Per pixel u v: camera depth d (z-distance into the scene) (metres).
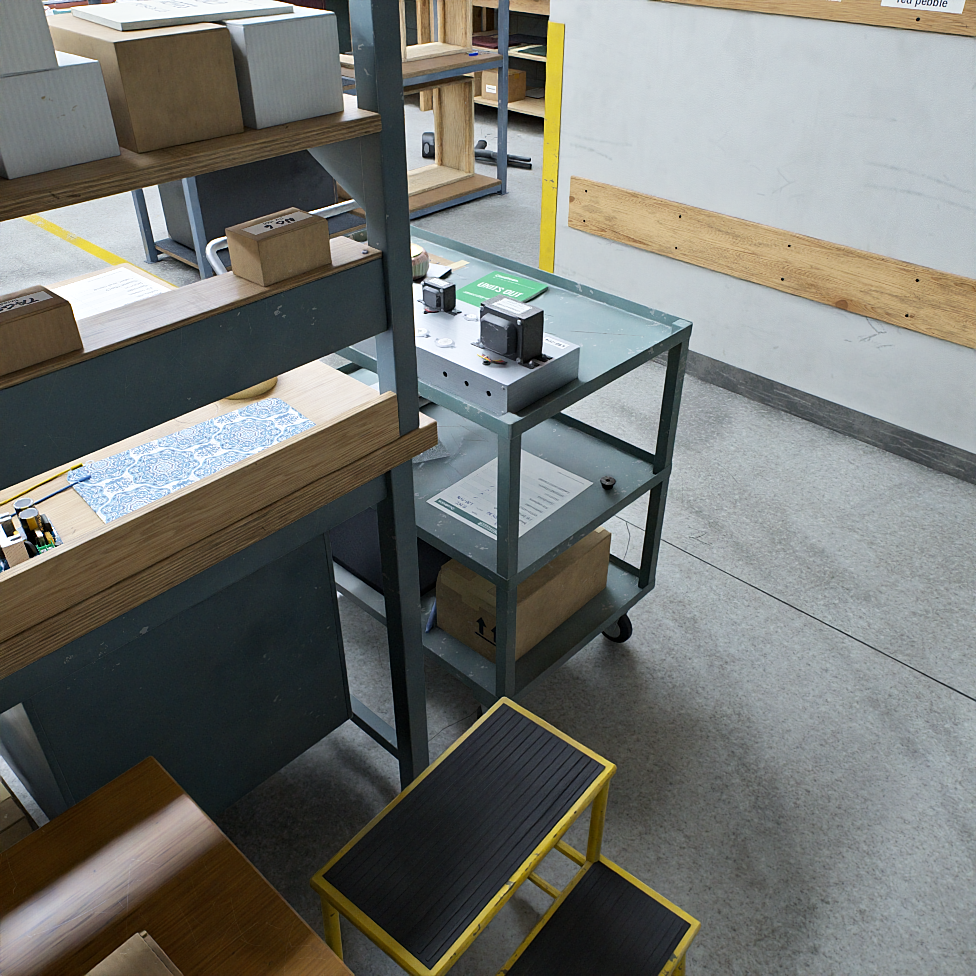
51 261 4.224
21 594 0.926
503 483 1.475
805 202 2.742
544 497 1.830
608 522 2.588
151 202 4.942
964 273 2.514
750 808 1.813
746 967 1.554
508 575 1.581
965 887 1.676
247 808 1.809
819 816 1.799
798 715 2.010
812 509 2.643
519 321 1.440
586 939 1.333
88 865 0.901
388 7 0.965
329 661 1.670
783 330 2.978
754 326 3.047
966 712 2.018
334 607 1.615
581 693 2.060
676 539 2.525
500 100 4.798
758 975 1.543
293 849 1.735
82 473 1.182
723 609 2.291
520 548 1.696
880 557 2.463
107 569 0.991
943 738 1.959
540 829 1.223
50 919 0.855
